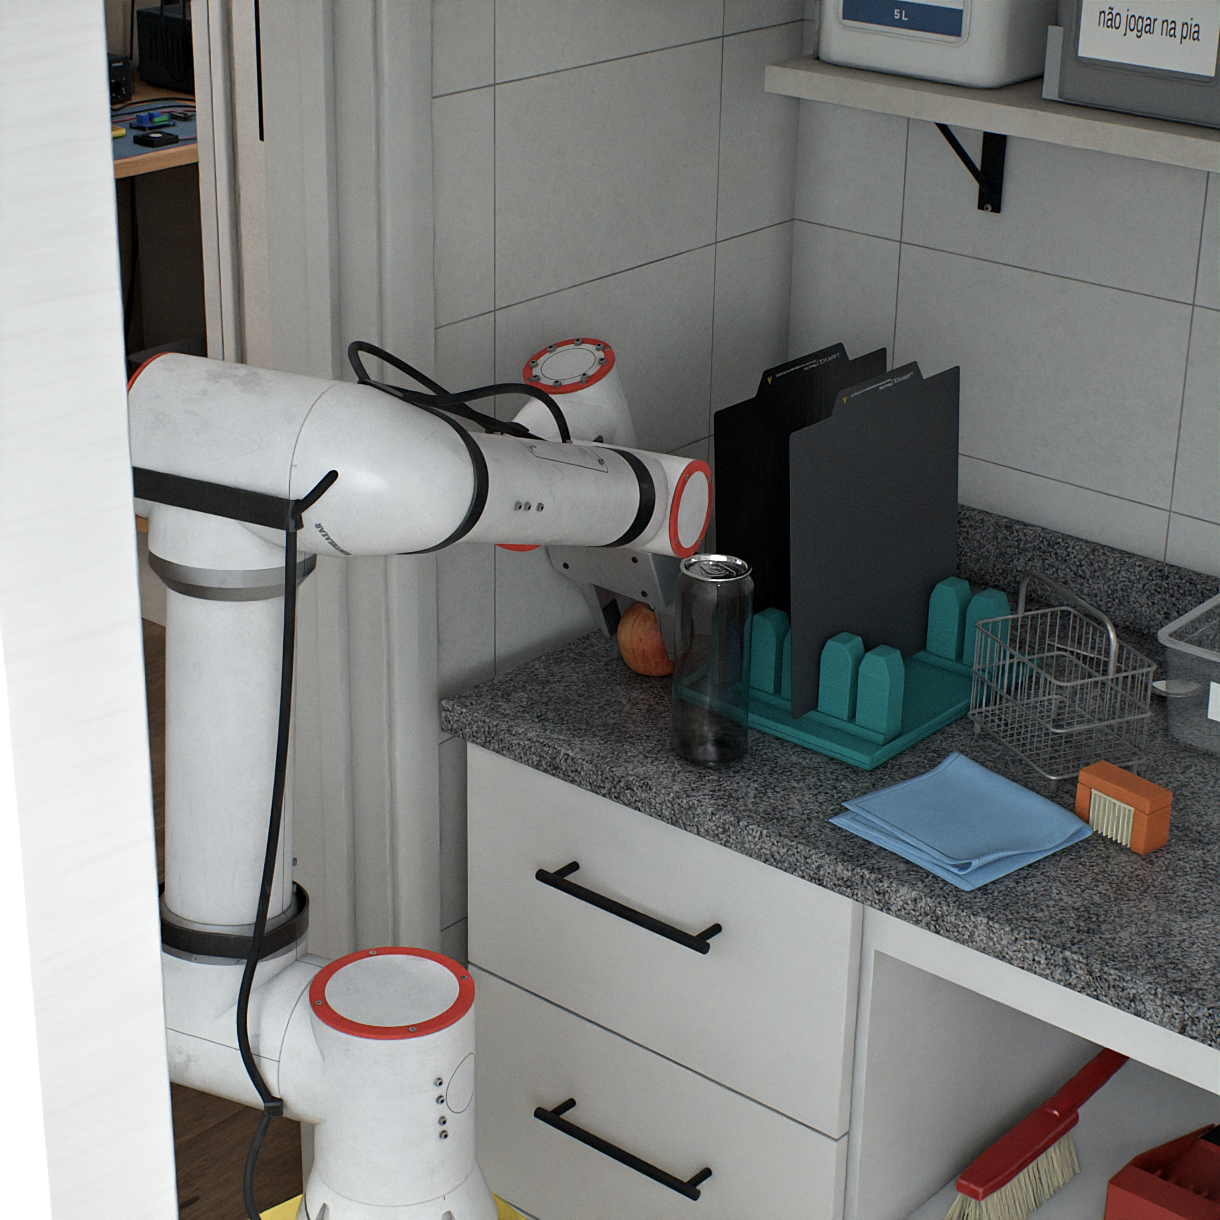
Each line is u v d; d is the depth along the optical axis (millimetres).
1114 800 1972
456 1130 1739
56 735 593
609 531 1861
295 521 1599
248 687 1690
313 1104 1728
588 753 2113
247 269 3100
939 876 1924
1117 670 2286
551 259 2244
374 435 1597
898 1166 2158
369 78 2014
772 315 2535
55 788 597
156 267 5272
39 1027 616
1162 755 2126
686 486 1950
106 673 598
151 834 623
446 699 2207
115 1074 638
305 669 2291
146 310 5337
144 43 5019
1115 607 2375
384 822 2280
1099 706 2214
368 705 2246
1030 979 1919
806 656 2136
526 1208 2383
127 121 4731
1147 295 2280
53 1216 638
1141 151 2008
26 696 583
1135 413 2324
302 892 1815
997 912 1876
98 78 548
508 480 1672
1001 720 2185
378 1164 1723
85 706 596
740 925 2082
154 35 4992
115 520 586
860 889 1940
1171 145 1989
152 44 5004
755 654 2189
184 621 1681
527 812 2217
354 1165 1729
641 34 2257
